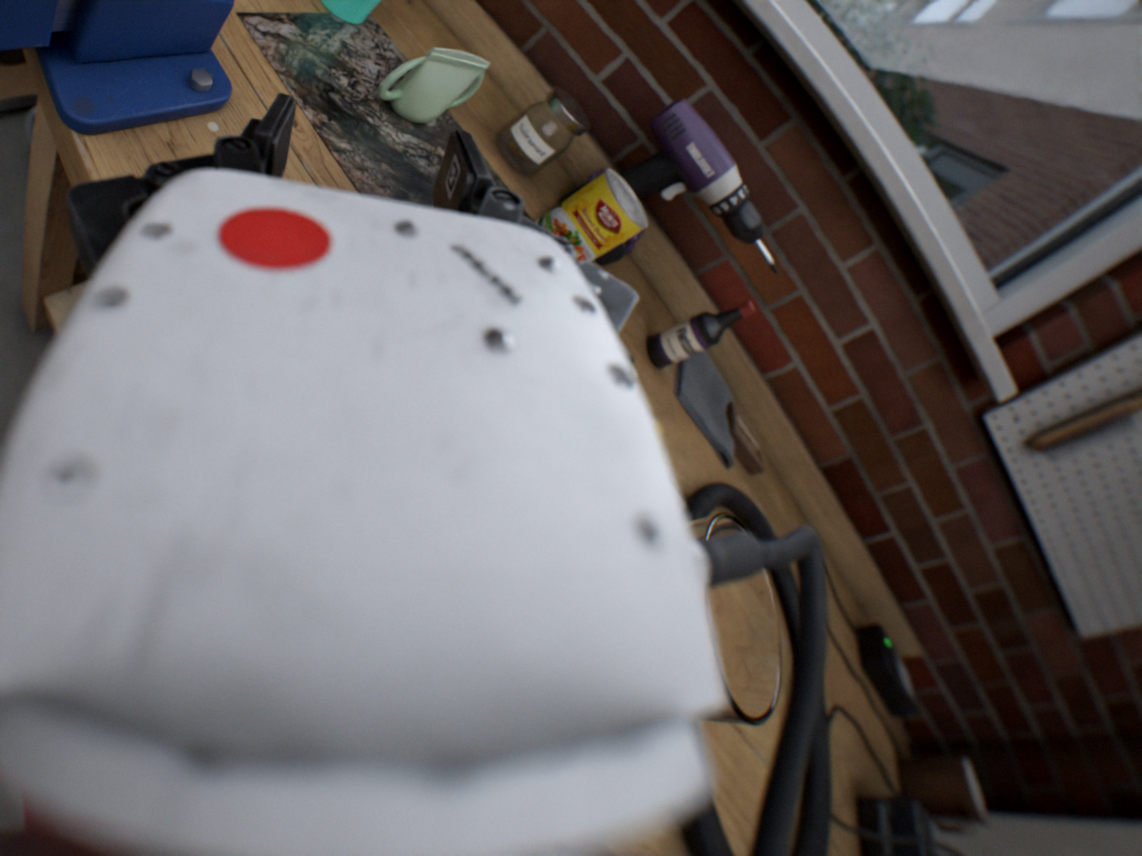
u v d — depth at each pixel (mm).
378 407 50
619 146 629
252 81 376
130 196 107
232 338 57
